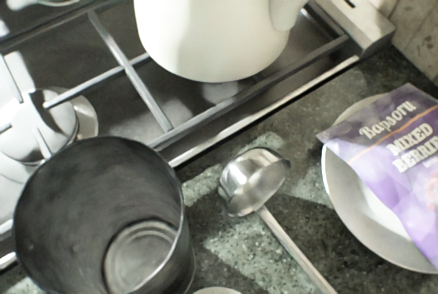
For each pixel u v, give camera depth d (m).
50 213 0.266
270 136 0.470
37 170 0.232
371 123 0.439
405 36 0.505
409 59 0.518
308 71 0.522
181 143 0.472
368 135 0.424
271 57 0.453
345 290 0.395
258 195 0.432
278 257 0.408
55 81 0.508
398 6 0.490
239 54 0.416
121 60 0.468
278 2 0.389
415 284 0.398
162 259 0.402
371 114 0.451
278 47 0.450
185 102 0.497
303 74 0.520
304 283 0.397
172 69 0.452
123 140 0.244
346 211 0.414
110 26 0.550
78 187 0.286
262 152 0.374
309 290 0.394
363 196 0.432
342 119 0.460
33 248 0.236
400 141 0.410
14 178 0.446
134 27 0.550
